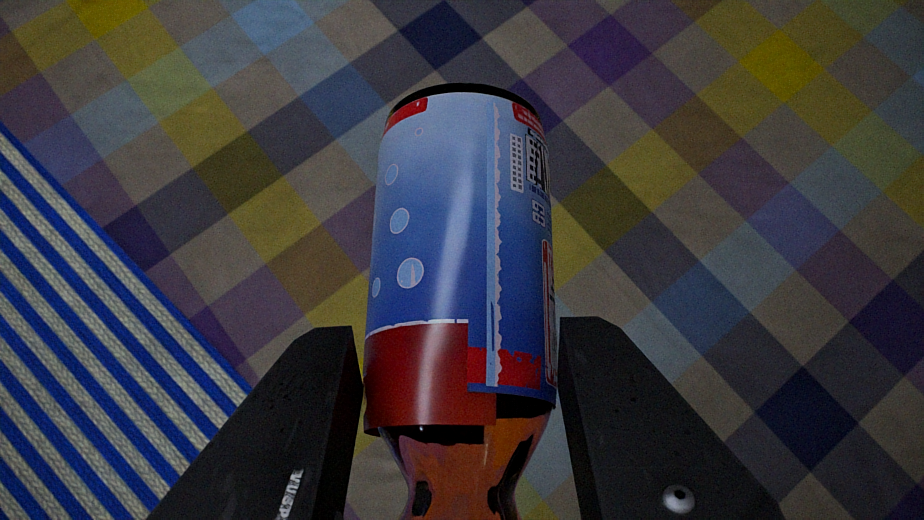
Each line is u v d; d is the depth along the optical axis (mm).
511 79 601
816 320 531
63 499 479
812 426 504
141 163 570
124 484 483
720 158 577
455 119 190
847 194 567
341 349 165
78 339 517
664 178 570
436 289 171
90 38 611
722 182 569
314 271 540
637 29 619
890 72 607
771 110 593
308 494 129
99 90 593
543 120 587
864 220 559
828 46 615
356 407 174
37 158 571
